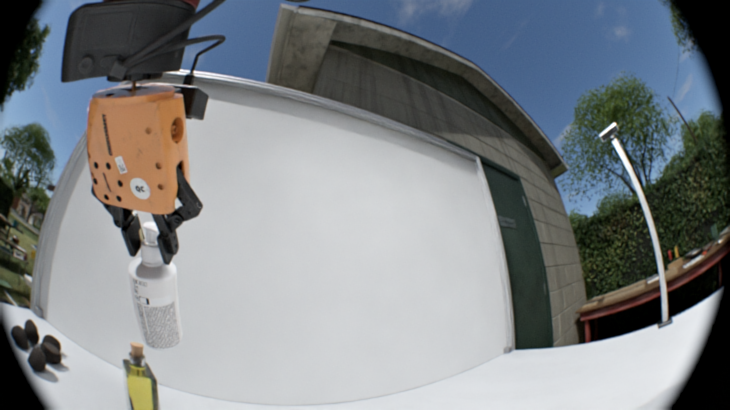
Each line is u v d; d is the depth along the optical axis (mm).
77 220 290
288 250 562
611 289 1258
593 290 1485
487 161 1444
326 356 474
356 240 656
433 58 1846
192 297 407
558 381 270
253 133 670
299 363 441
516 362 522
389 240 701
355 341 519
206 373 336
